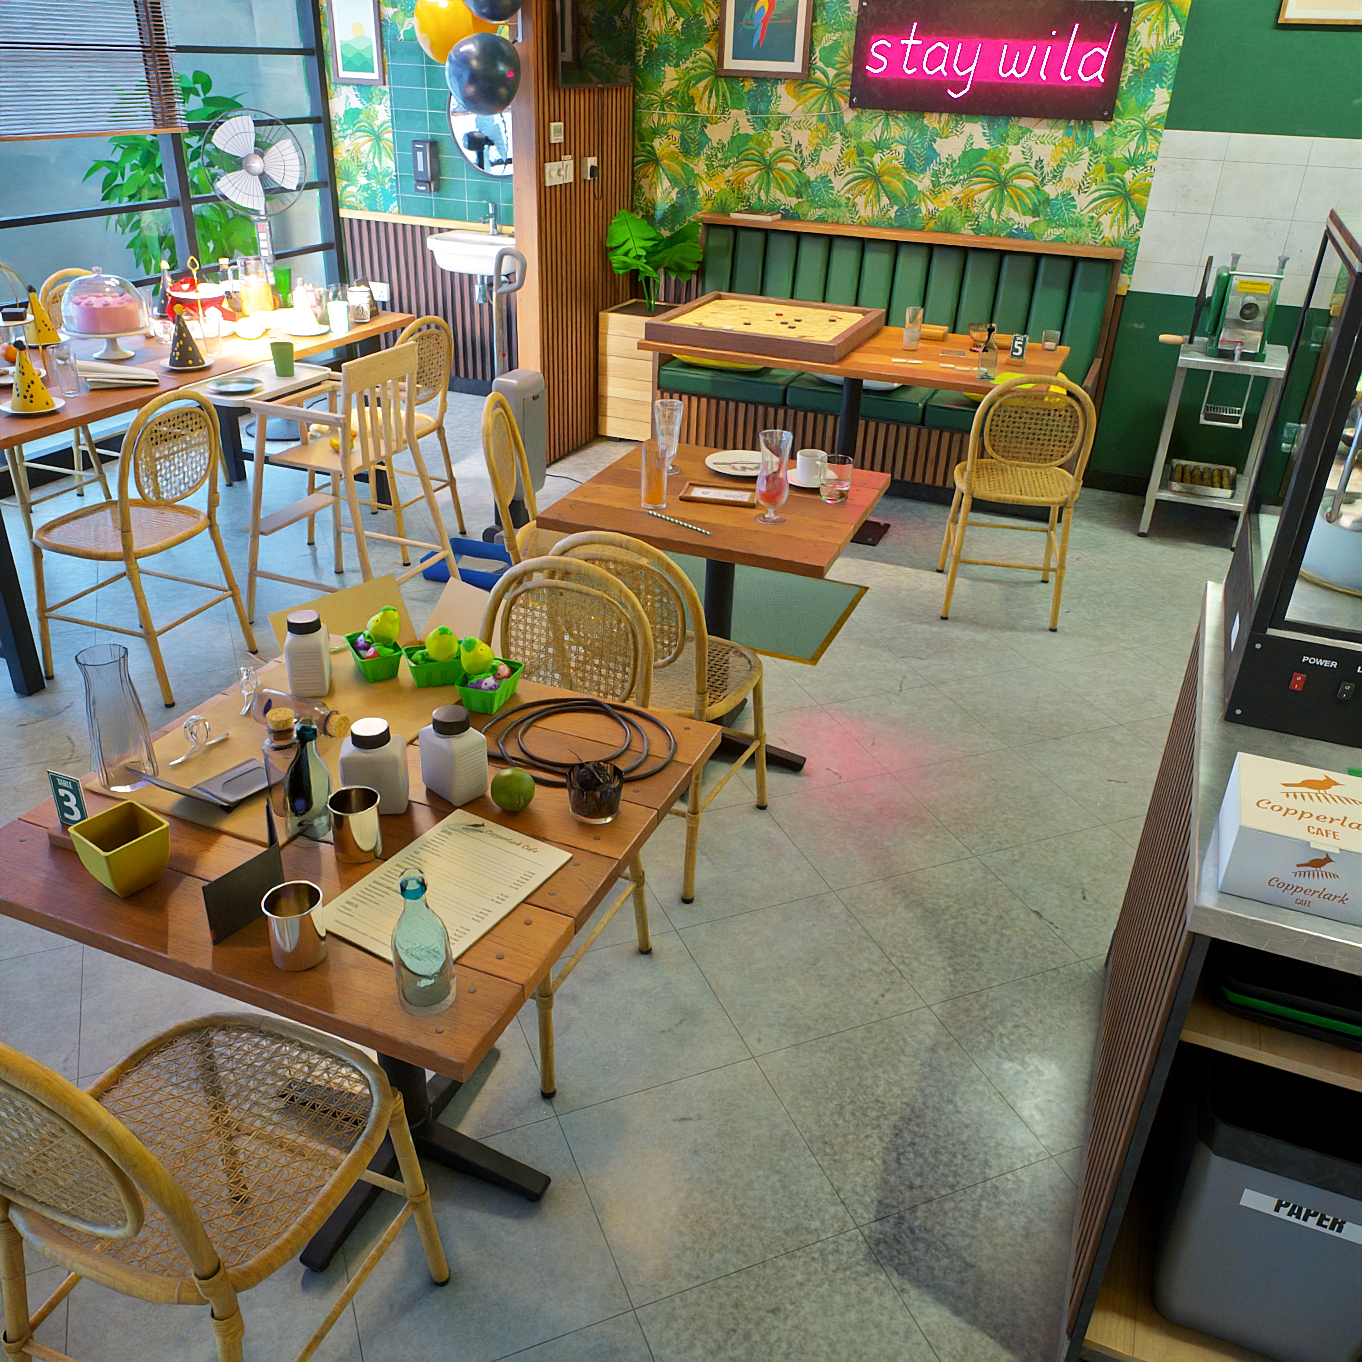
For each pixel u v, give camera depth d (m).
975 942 2.616
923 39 4.910
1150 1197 1.927
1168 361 5.101
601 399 5.743
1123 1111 1.612
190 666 3.617
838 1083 2.244
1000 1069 2.290
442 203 6.058
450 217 6.074
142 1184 1.159
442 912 1.487
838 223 5.347
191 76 6.500
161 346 4.079
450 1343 1.772
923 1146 2.121
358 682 2.007
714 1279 1.878
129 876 1.472
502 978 1.394
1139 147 4.805
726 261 5.530
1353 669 1.598
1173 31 4.598
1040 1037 2.369
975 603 4.250
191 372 3.788
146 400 3.538
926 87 4.981
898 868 2.844
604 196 5.409
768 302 4.917
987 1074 2.277
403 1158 1.686
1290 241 4.745
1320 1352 1.651
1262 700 1.662
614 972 2.489
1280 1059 1.397
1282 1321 1.651
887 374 4.125
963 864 2.868
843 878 2.802
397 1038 1.304
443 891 1.524
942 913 2.701
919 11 4.872
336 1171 1.501
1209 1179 1.584
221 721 1.877
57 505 4.779
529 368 5.196
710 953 2.552
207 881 1.535
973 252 5.117
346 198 6.287
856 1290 1.871
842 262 5.332
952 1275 1.900
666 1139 2.114
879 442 5.117
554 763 1.801
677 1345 1.781
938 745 3.361
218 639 3.783
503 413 3.354
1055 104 4.828
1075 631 4.070
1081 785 3.202
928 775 3.218
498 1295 1.842
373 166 6.147
